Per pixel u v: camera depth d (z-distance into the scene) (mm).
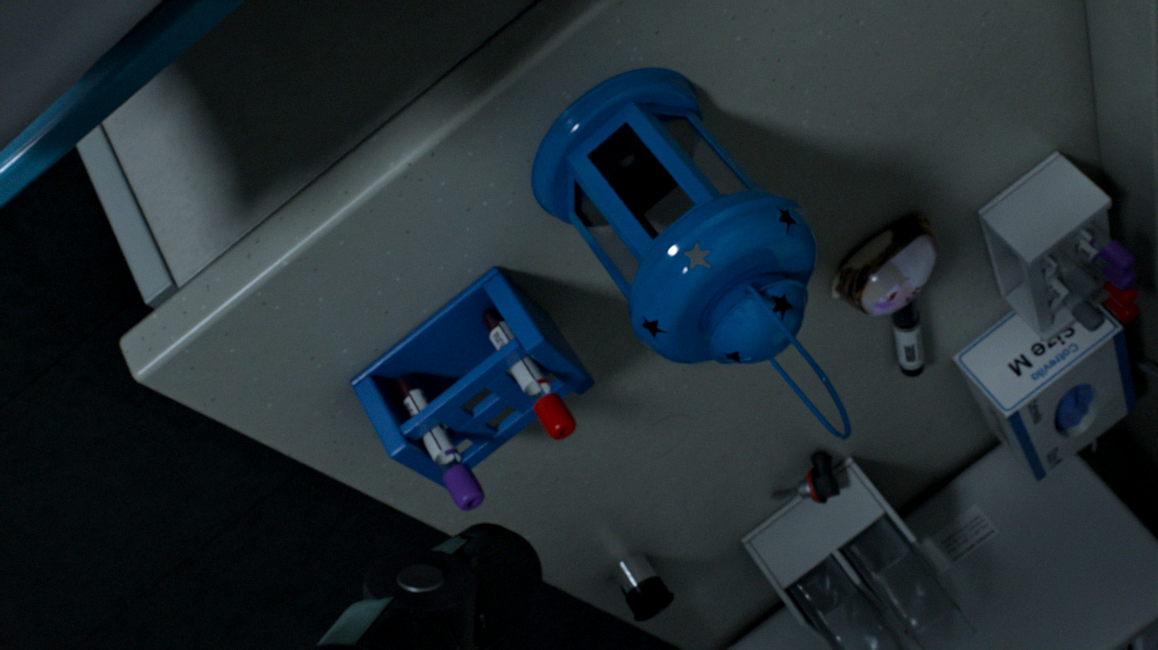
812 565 1106
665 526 1039
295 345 643
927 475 1278
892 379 1060
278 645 2764
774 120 714
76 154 1605
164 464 2129
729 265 565
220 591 2494
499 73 590
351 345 666
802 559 1111
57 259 1708
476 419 682
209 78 670
